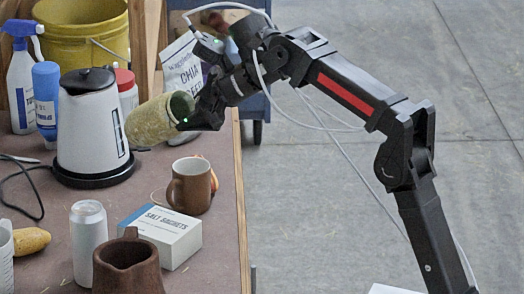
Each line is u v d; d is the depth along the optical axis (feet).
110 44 8.788
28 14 10.742
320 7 19.203
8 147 7.998
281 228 12.558
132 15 8.344
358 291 11.434
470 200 13.143
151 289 5.664
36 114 7.825
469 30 18.216
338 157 14.131
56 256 6.694
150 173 7.647
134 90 8.032
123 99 7.956
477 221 12.706
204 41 5.714
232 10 16.851
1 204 7.258
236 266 6.599
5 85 8.683
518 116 15.243
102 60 8.806
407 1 19.492
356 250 12.143
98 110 7.275
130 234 5.877
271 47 5.561
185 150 7.962
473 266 11.861
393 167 5.249
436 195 5.385
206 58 5.723
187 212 7.119
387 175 5.293
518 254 12.077
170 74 7.767
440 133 14.761
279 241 12.307
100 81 7.294
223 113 5.763
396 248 12.182
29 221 7.063
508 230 12.529
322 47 5.474
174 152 7.933
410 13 18.941
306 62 5.419
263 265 11.869
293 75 5.501
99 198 7.332
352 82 5.319
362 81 5.340
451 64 16.909
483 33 18.094
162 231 6.586
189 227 6.628
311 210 12.923
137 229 5.956
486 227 12.587
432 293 5.447
